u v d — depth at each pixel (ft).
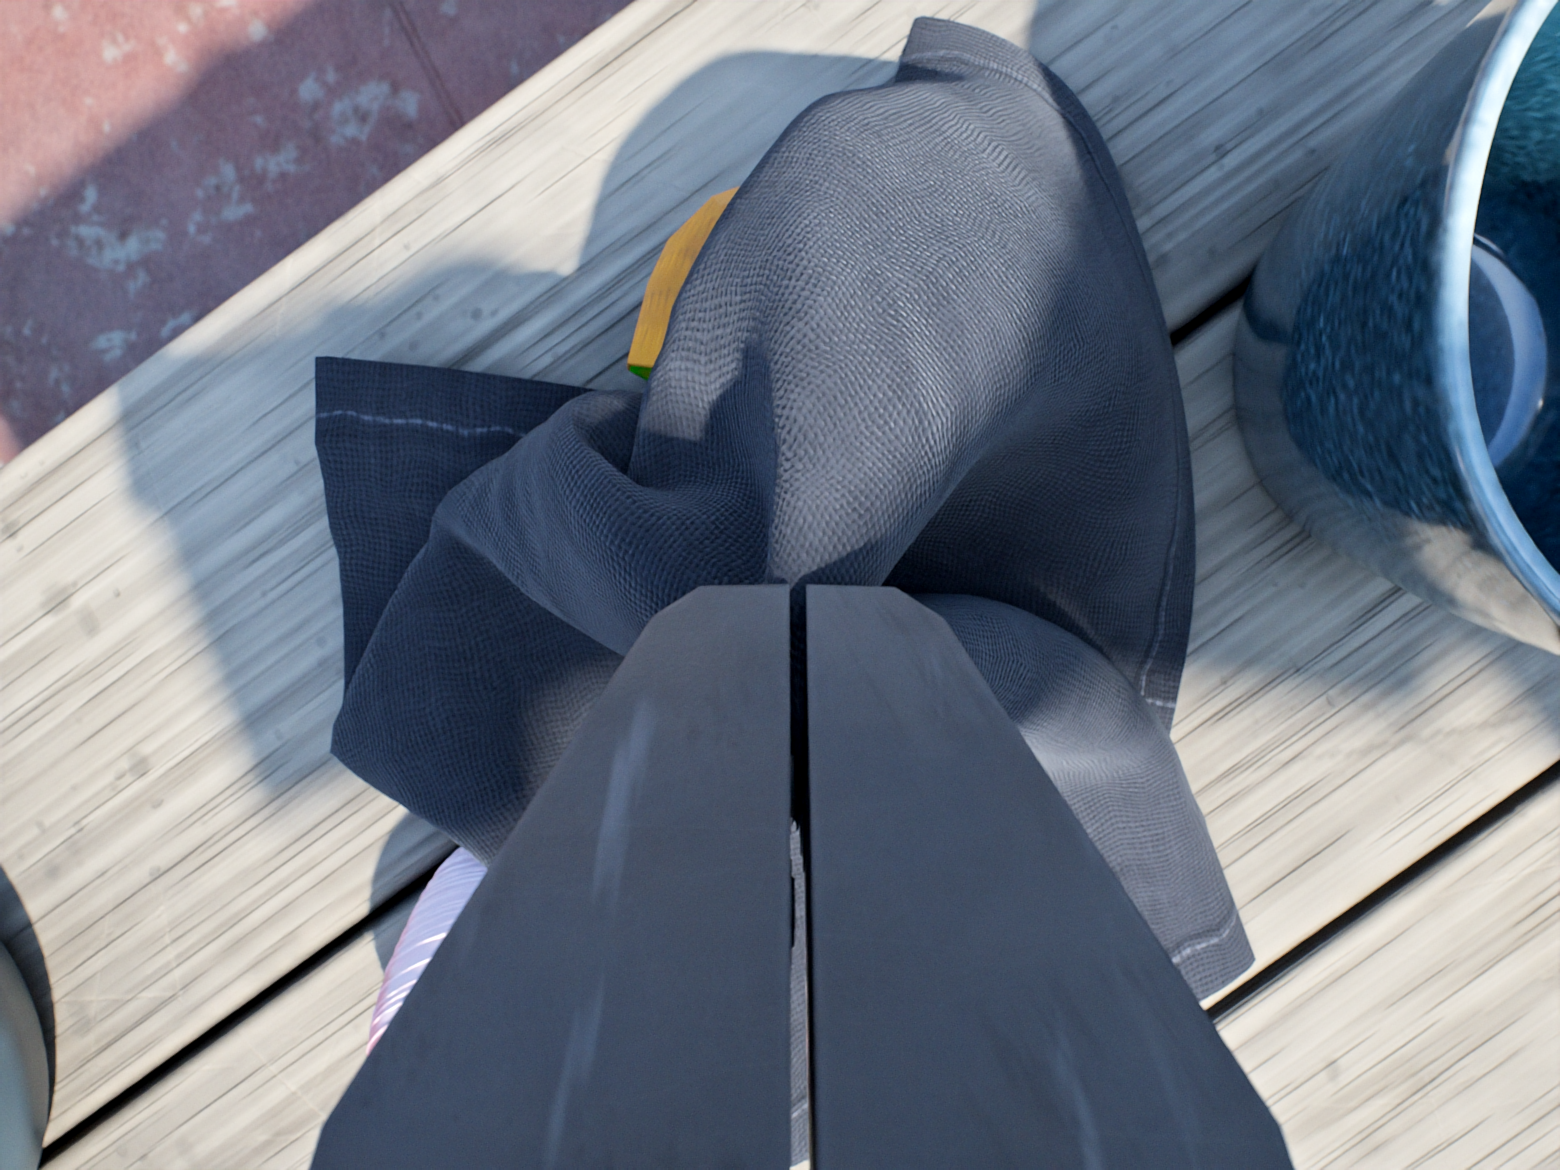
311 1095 0.777
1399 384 0.485
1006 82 0.703
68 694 0.761
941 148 0.594
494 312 0.751
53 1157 0.782
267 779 0.765
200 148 3.243
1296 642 0.770
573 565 0.547
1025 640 0.581
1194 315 0.762
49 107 3.232
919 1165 0.271
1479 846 0.780
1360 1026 0.784
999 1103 0.283
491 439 0.722
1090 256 0.615
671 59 0.745
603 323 0.753
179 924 0.769
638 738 0.373
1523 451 0.733
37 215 3.247
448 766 0.689
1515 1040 0.786
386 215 0.747
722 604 0.423
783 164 0.554
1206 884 0.761
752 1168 0.270
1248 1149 0.276
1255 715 0.772
